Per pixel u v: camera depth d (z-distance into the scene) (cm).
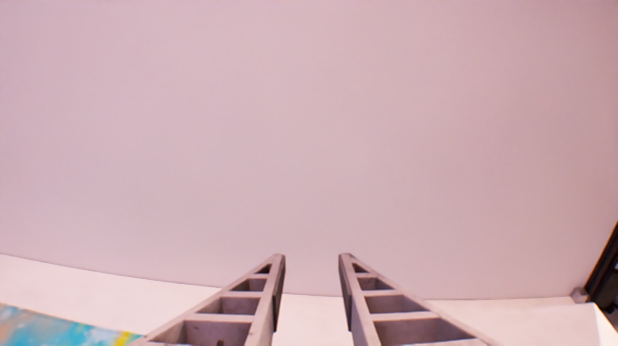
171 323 7.9
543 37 44.7
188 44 48.4
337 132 53.4
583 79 46.7
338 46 47.7
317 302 67.1
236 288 10.6
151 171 58.2
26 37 48.0
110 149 56.7
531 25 44.1
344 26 46.4
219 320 8.3
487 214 58.6
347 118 52.4
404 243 62.1
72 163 58.3
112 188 60.2
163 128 54.5
